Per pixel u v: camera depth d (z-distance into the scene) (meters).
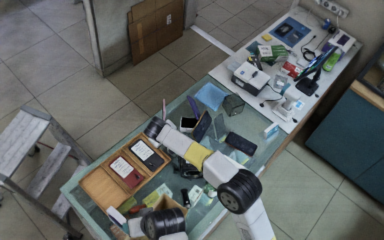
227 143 1.469
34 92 2.655
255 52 1.879
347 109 2.072
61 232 2.015
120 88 2.792
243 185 0.845
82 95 2.698
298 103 1.679
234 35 3.408
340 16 2.044
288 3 3.925
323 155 2.491
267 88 1.717
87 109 2.619
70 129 2.486
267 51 1.829
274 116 1.608
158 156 1.382
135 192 1.275
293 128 1.577
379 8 1.866
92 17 2.283
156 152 1.404
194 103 1.564
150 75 2.923
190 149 0.938
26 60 2.859
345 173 2.428
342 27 2.121
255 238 0.882
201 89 1.644
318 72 1.641
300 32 2.051
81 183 1.276
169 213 0.693
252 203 0.864
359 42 2.081
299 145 2.656
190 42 3.256
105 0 2.270
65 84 2.746
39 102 2.604
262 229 0.892
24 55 2.893
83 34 3.149
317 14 2.199
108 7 2.340
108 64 2.782
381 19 1.897
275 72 1.799
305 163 2.556
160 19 2.873
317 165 2.558
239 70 1.661
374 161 2.153
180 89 2.867
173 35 3.169
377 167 2.163
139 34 2.767
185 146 0.949
